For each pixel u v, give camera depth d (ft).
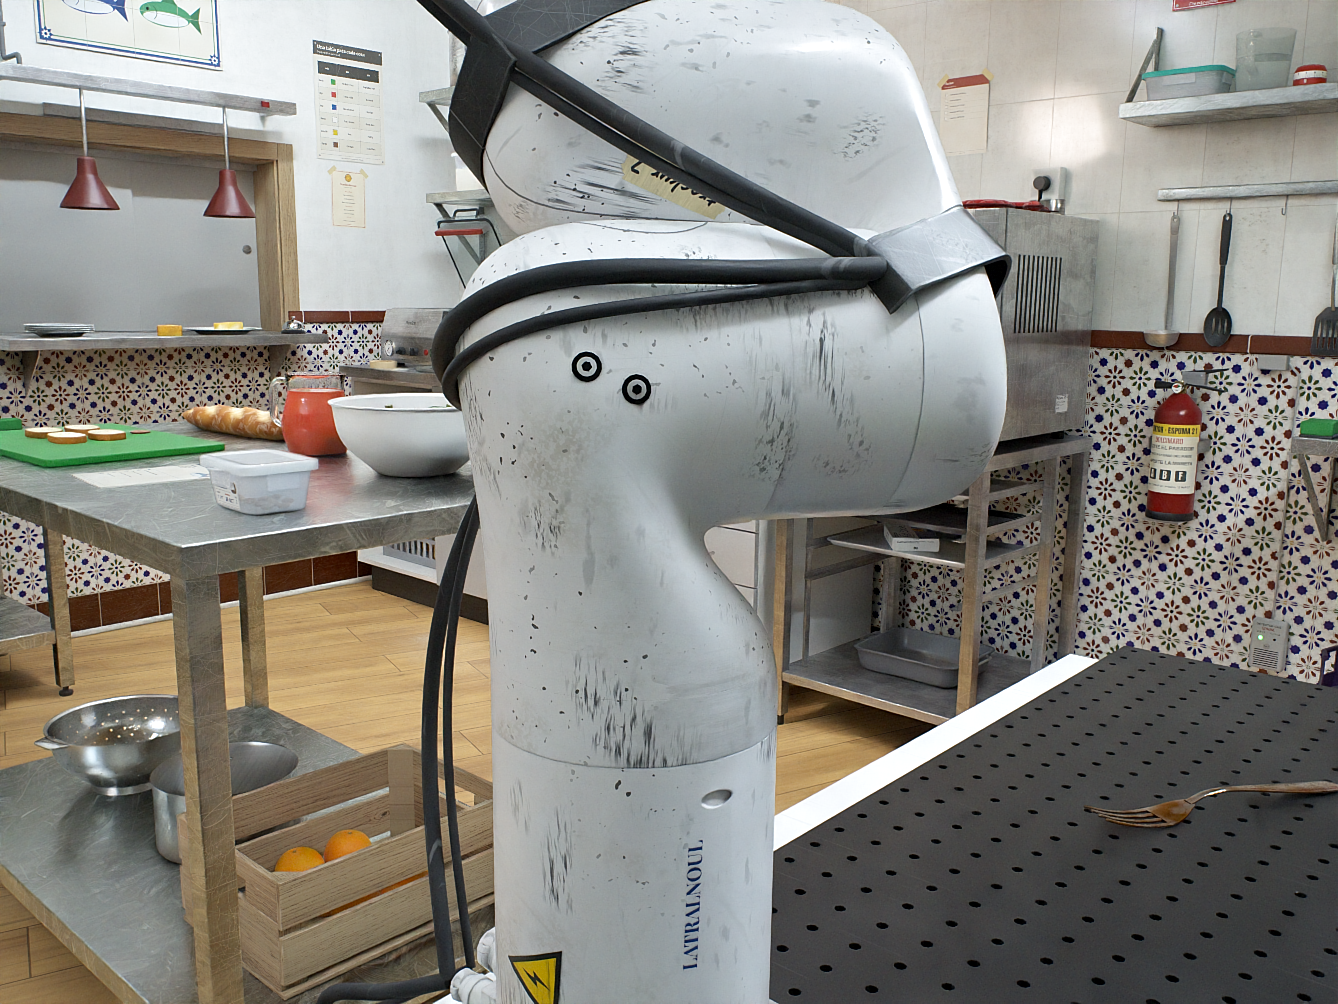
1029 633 10.896
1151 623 10.104
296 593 14.722
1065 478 10.467
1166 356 9.735
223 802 4.474
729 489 1.133
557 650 1.121
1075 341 9.685
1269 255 9.113
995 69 10.435
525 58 1.209
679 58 1.241
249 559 4.405
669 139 1.158
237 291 14.261
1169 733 2.795
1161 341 9.483
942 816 2.331
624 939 1.159
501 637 1.177
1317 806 2.400
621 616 1.096
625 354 1.048
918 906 1.985
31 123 11.855
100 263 12.972
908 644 11.012
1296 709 2.971
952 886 2.054
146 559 4.418
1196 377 9.348
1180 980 1.779
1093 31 9.811
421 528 4.969
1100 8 9.748
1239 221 9.229
